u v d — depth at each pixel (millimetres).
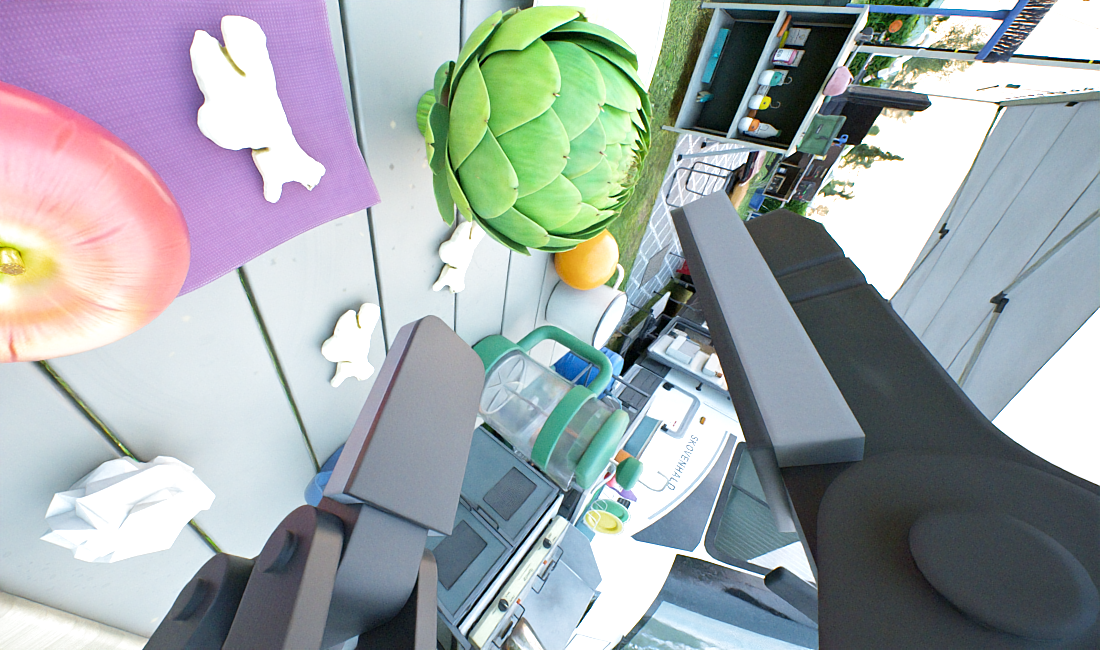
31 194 81
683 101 2105
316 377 244
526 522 1431
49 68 111
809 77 2006
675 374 3362
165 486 168
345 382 267
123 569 203
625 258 2900
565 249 204
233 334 190
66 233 87
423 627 52
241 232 170
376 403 60
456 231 272
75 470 164
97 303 96
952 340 3028
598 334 516
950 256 3700
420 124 214
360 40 172
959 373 2737
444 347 74
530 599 1658
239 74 137
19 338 89
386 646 51
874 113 4121
